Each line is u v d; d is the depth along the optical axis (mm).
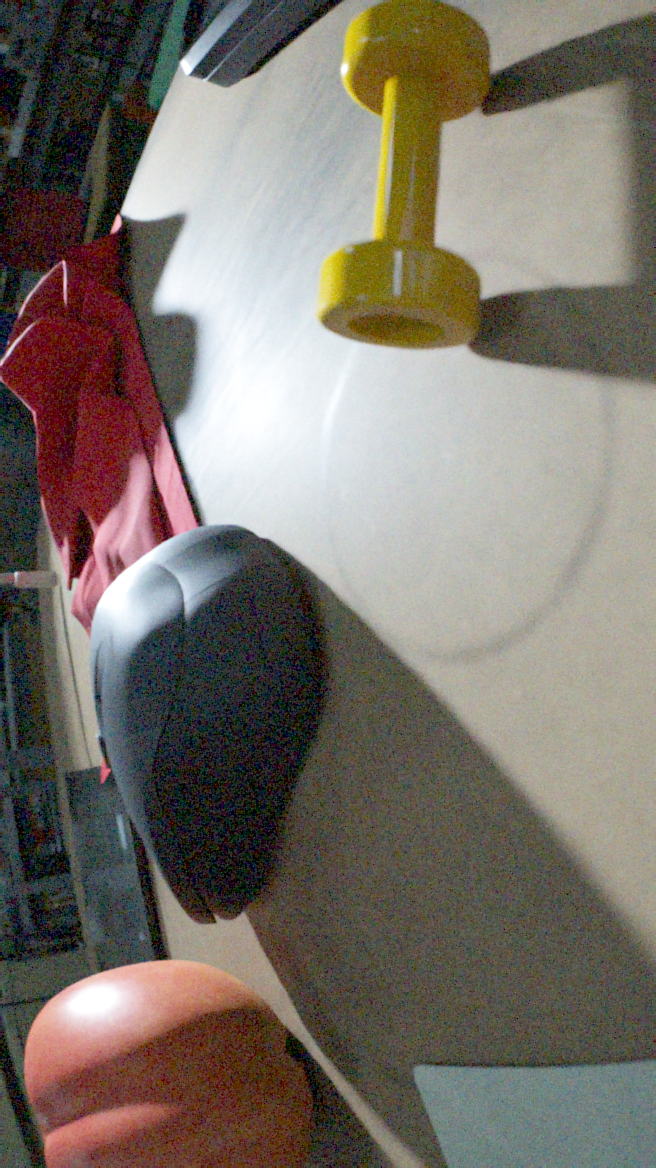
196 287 183
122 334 259
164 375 210
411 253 66
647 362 60
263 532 142
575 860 70
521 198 73
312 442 122
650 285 58
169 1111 96
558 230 68
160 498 205
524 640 78
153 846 116
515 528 79
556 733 73
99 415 237
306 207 122
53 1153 89
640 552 63
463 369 85
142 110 1881
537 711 76
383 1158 104
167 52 467
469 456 85
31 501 852
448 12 59
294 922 135
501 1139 74
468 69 65
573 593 71
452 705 90
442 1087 87
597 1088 61
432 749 93
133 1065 103
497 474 81
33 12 1498
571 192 66
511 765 80
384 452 102
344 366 112
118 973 131
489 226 78
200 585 121
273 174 136
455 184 83
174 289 203
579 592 70
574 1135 62
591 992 65
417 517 96
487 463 82
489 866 83
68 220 1054
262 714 112
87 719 363
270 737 116
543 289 72
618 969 62
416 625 96
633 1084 57
